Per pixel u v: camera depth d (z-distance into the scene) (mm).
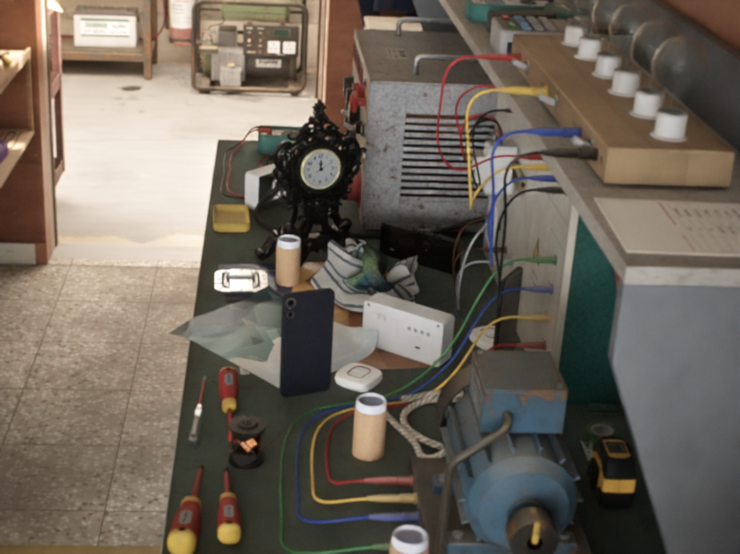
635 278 1116
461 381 1495
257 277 2125
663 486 1209
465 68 2385
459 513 1379
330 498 1528
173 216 4760
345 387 1795
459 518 1457
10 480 3020
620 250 1148
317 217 2189
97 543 2804
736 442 1195
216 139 5711
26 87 4013
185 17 6763
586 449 1644
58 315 3895
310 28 7006
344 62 4056
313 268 2197
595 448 1563
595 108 1438
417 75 2311
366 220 2361
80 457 3136
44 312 3909
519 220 2000
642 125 1382
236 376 1757
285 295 1694
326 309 1727
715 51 1556
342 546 1437
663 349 1148
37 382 3485
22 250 4228
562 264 1708
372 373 1807
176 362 3646
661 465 1199
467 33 2018
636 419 1176
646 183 1313
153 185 5077
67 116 5929
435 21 2614
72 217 4691
